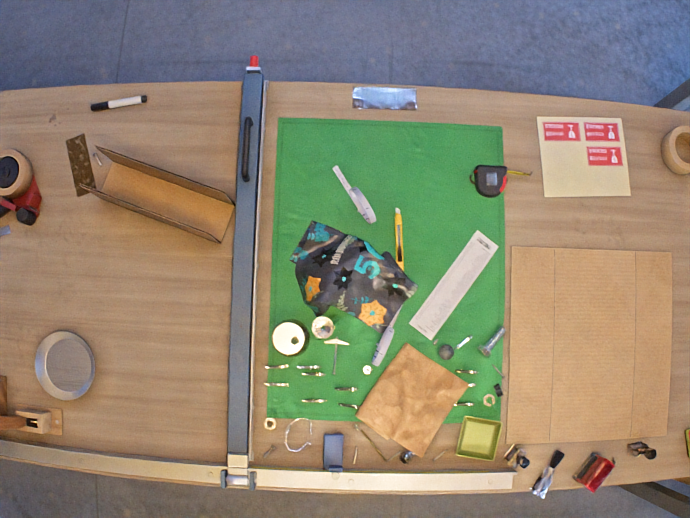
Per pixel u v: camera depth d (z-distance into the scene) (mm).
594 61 2378
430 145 1522
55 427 1450
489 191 1482
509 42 2383
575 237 1502
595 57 2379
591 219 1506
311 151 1520
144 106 1534
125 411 1461
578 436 1450
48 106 1535
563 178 1514
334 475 1377
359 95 1534
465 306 1484
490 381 1468
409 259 1495
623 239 1501
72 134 1527
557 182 1513
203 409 1463
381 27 2387
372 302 1469
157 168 1375
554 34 2388
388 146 1522
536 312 1480
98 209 1509
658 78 2373
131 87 1539
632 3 2407
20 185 1464
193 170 1517
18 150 1524
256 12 2394
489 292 1488
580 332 1475
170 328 1481
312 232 1476
